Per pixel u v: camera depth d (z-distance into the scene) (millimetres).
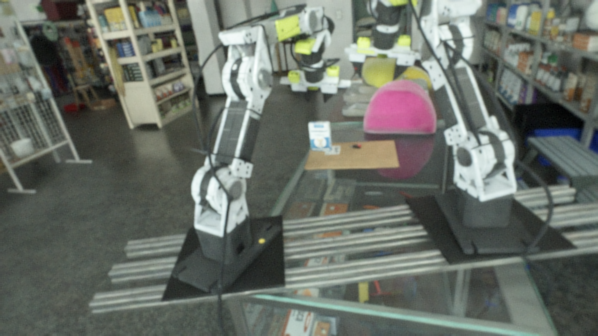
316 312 610
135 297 624
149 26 4902
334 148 1210
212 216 673
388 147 1158
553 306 1545
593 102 2134
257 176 3167
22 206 3220
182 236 783
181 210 2769
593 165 1325
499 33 4618
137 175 3552
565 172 1322
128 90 5007
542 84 2956
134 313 1825
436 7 631
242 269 639
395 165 1030
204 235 645
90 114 6635
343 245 689
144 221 2685
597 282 1632
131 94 5024
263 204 2691
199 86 7944
